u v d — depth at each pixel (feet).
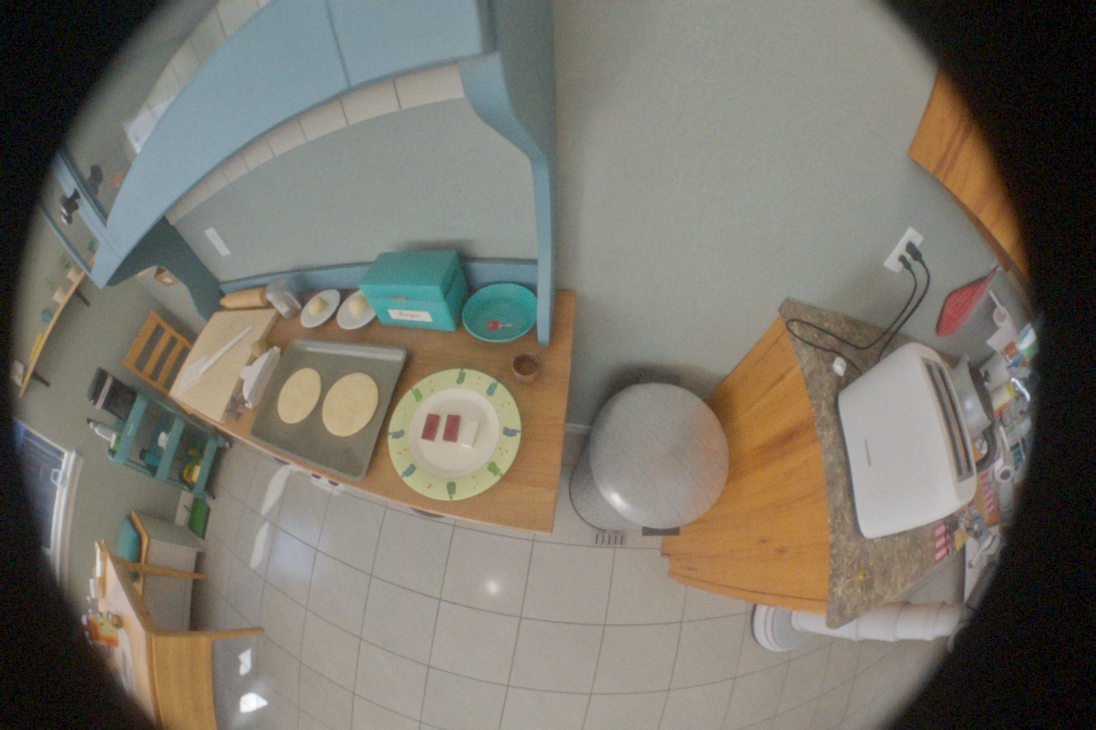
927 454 0.399
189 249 1.718
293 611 2.752
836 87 0.406
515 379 1.582
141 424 2.581
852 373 1.172
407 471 1.288
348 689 2.139
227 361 1.786
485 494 1.276
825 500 0.986
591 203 1.372
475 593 3.126
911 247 0.692
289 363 1.747
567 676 2.412
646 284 1.773
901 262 0.812
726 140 0.889
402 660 2.540
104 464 1.508
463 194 1.425
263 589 2.871
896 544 0.568
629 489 1.839
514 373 1.527
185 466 3.510
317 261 1.961
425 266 1.548
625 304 1.965
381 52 0.191
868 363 1.189
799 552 1.049
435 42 0.187
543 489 1.273
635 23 0.571
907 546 0.520
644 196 1.269
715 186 1.105
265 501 3.743
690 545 2.503
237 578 2.873
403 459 1.323
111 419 1.835
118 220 0.293
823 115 0.554
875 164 0.557
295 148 1.114
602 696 2.180
